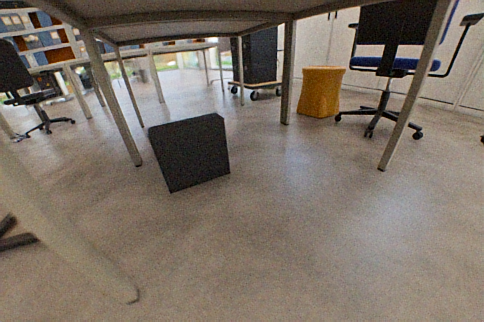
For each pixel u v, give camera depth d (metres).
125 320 0.351
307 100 1.409
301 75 3.126
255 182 0.762
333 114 1.423
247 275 0.435
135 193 0.754
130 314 0.363
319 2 0.708
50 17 1.958
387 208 0.572
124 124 0.830
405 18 0.697
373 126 1.006
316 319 0.338
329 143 1.019
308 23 2.618
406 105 0.587
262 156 0.948
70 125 1.957
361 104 1.696
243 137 1.182
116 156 1.090
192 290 0.410
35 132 1.905
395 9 0.708
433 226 0.484
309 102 1.401
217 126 0.678
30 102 1.581
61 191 0.798
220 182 0.781
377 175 0.730
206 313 0.365
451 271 0.367
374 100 1.813
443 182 0.644
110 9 0.535
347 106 1.657
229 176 0.814
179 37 1.345
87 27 0.584
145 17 0.655
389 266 0.409
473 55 1.190
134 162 0.928
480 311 0.293
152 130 0.616
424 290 0.346
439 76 0.820
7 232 0.571
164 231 0.571
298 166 0.841
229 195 0.704
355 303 0.352
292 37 0.989
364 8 0.799
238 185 0.753
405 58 0.806
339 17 2.130
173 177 0.697
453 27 1.241
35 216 0.199
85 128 1.752
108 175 0.898
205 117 0.695
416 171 0.726
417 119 1.270
